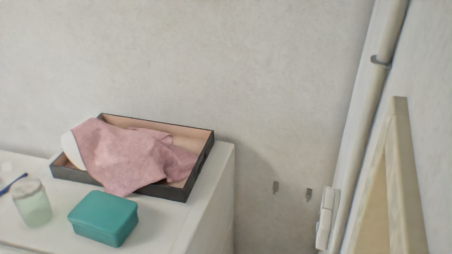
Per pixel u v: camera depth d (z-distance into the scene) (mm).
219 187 1184
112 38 1263
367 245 413
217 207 1204
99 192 1028
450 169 200
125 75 1335
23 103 1579
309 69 1110
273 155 1335
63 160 1196
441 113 231
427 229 220
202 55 1193
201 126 1361
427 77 280
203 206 1070
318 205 1403
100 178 1110
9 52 1440
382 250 411
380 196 371
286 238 1561
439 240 199
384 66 465
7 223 1042
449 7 264
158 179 1076
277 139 1289
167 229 1009
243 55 1149
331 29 1028
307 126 1223
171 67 1255
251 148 1347
